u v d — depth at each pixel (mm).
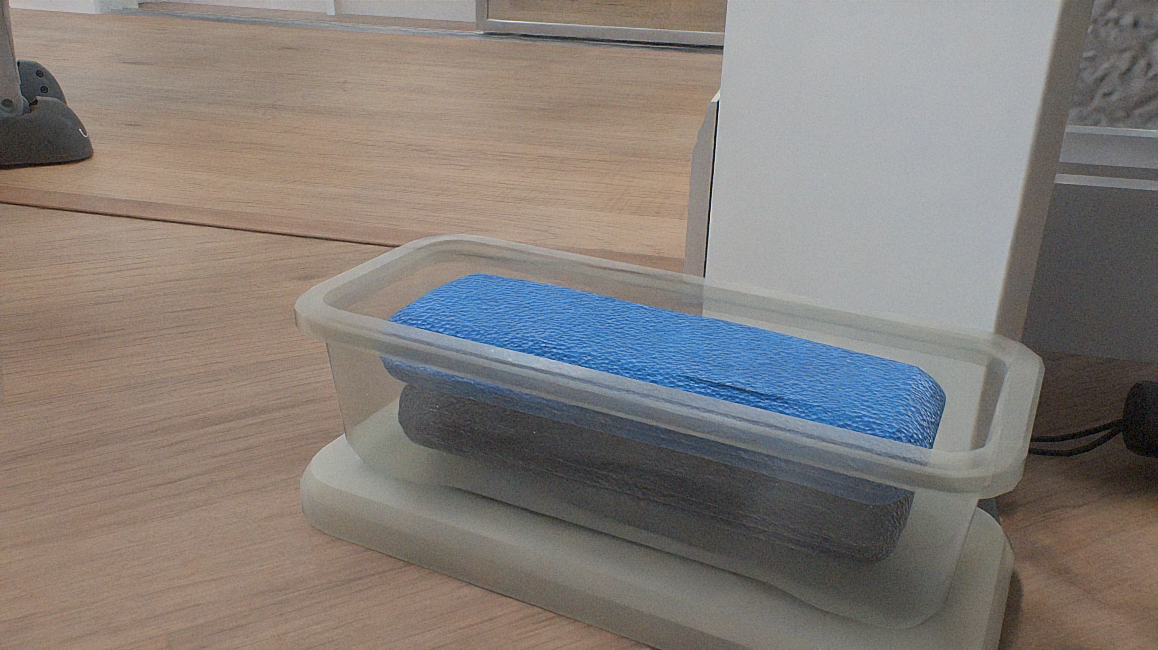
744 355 413
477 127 1231
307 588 422
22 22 1925
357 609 411
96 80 1428
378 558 442
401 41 1871
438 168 1049
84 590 419
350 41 1851
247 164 1041
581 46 1877
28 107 1007
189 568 433
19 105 991
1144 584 441
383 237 831
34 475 497
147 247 802
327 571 433
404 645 392
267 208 905
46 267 755
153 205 893
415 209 915
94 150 1074
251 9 2240
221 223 853
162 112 1254
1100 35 603
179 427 542
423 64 1643
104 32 1848
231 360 619
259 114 1261
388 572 433
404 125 1229
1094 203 624
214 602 413
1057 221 633
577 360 407
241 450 522
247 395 578
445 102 1365
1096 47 606
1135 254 629
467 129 1219
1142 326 644
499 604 416
